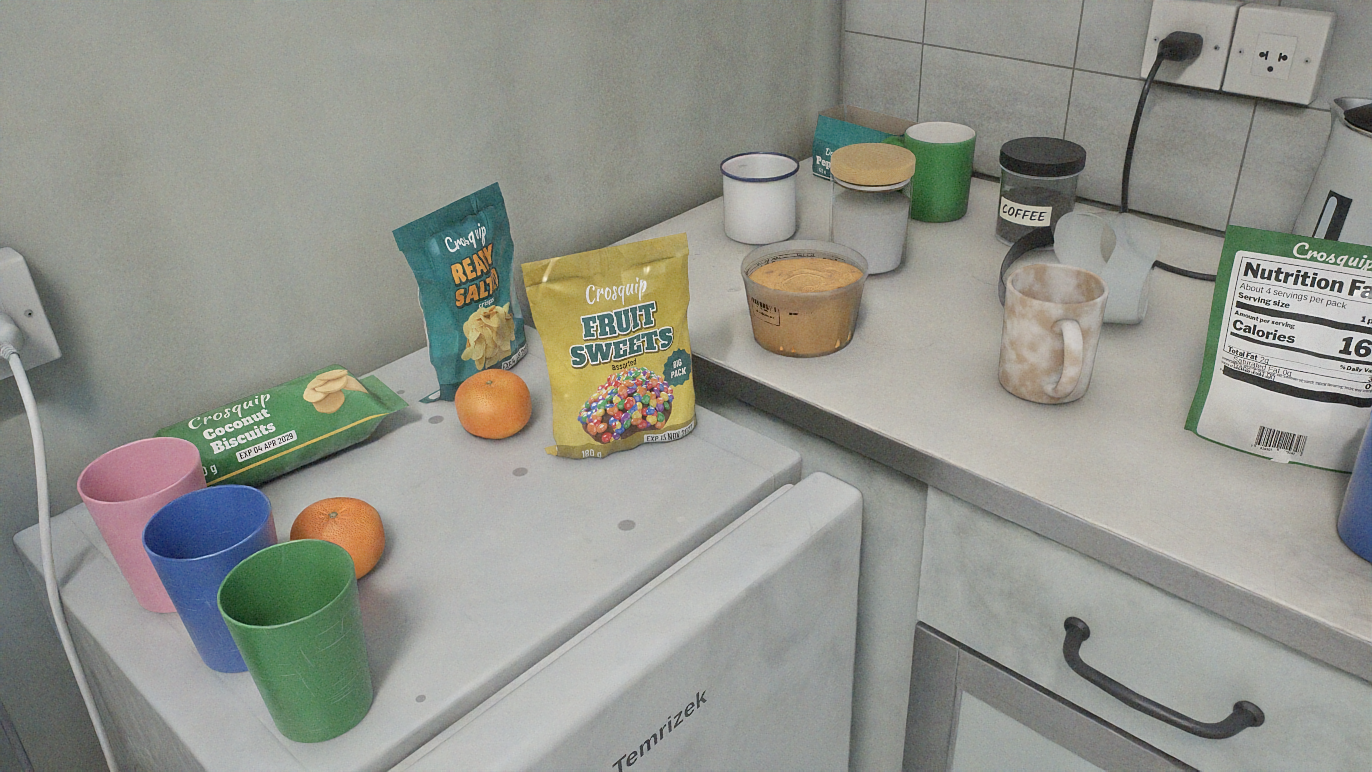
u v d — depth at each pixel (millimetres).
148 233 858
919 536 944
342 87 938
